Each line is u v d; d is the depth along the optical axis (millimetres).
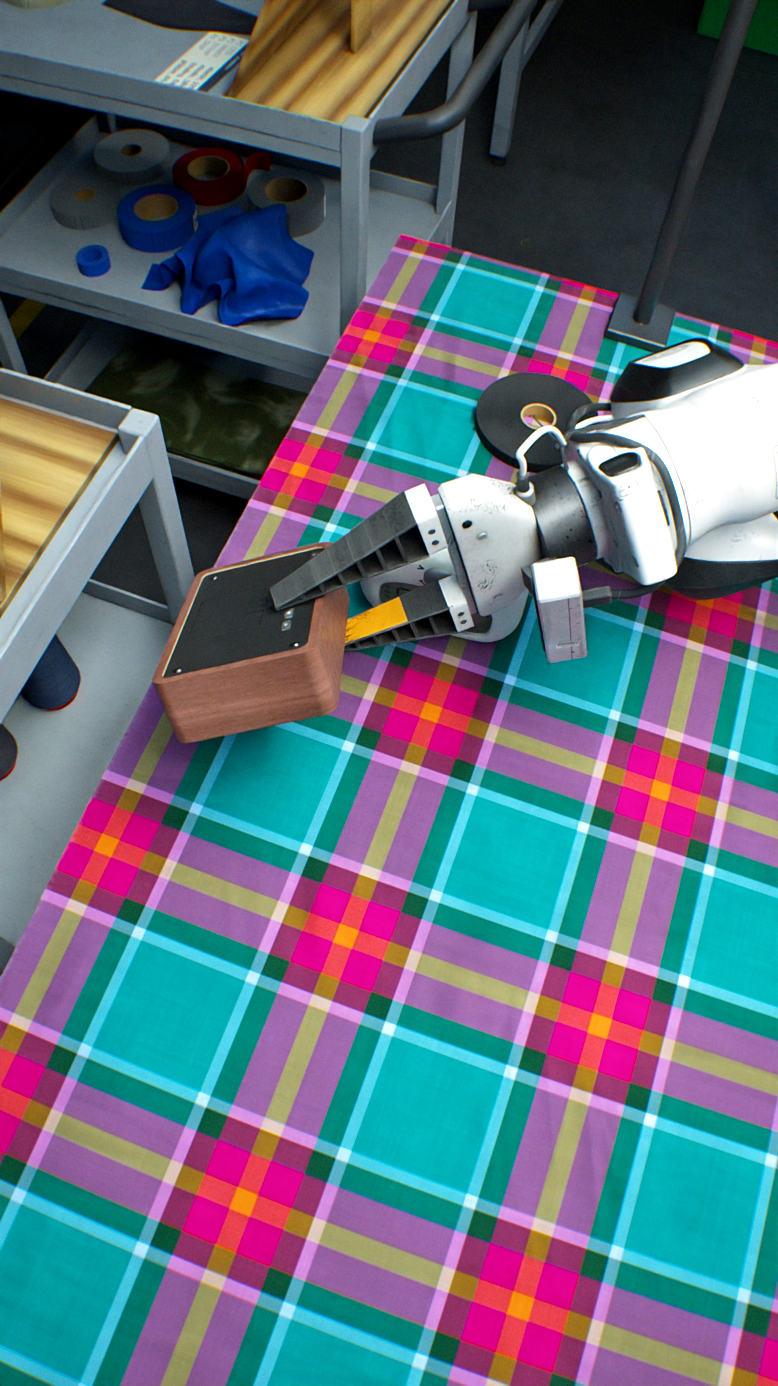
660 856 689
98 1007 624
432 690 741
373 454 844
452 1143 596
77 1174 576
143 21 1060
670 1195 586
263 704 550
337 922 658
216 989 633
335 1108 603
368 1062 617
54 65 968
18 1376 523
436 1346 543
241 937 650
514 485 566
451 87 1220
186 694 547
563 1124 604
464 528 553
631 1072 620
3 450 743
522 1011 636
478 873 678
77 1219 565
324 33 1045
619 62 2491
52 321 1929
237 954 645
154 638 1026
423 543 574
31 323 1925
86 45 1032
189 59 1023
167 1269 555
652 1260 568
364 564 578
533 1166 592
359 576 576
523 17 1023
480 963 649
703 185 2246
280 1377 531
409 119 930
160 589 1643
